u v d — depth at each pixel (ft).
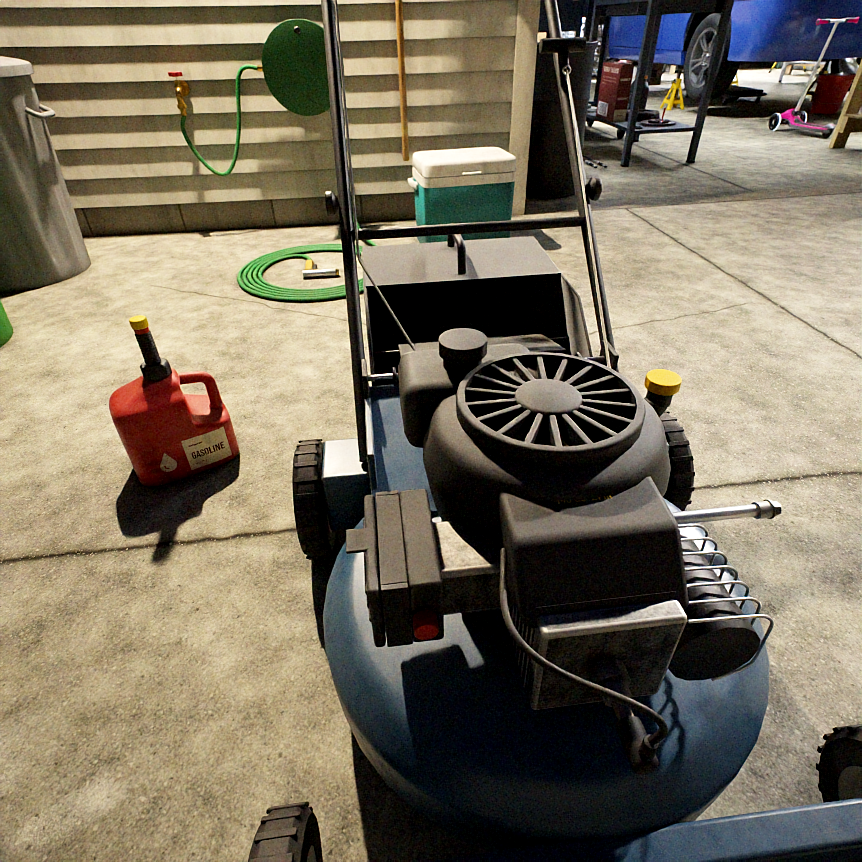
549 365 2.137
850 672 2.537
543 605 1.513
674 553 1.552
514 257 3.602
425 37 7.279
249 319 5.791
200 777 2.239
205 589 2.987
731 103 19.051
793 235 7.562
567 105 3.215
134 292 6.461
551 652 1.499
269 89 6.858
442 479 1.825
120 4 6.742
